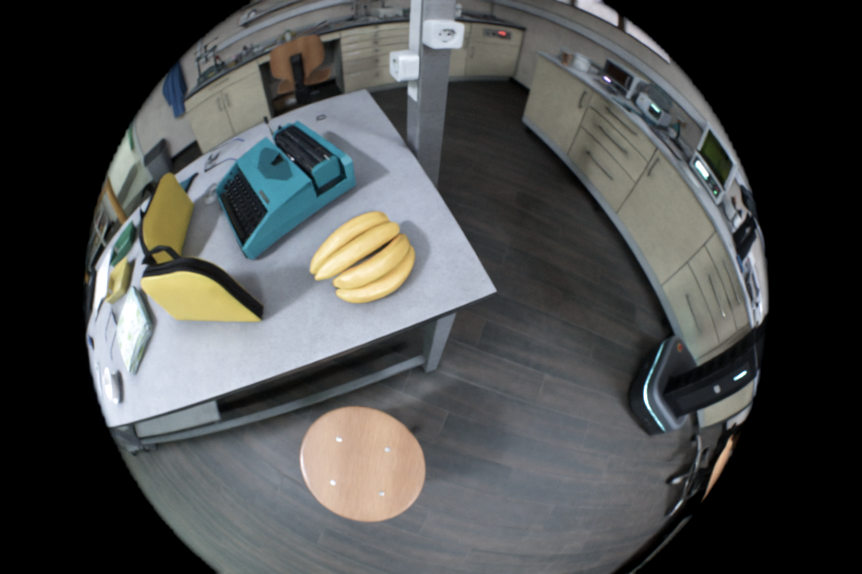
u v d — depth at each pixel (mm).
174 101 1251
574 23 1182
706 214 832
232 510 892
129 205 1788
